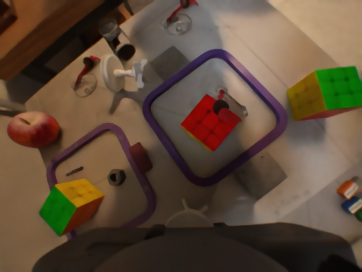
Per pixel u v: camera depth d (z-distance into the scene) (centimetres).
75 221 17.8
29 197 24.6
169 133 21.8
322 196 25.1
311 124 18.6
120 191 21.7
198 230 10.7
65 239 25.7
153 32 25.3
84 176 23.2
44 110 27.0
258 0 22.9
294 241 5.7
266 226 10.5
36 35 24.1
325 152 17.8
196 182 19.2
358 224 23.2
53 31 25.3
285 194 17.9
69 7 23.7
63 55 74.8
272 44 21.3
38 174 28.6
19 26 24.1
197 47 23.3
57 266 5.8
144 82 23.9
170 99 22.7
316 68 19.6
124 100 24.1
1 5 22.8
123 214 21.1
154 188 20.9
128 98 24.0
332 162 17.4
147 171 21.5
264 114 19.9
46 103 27.2
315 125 18.5
